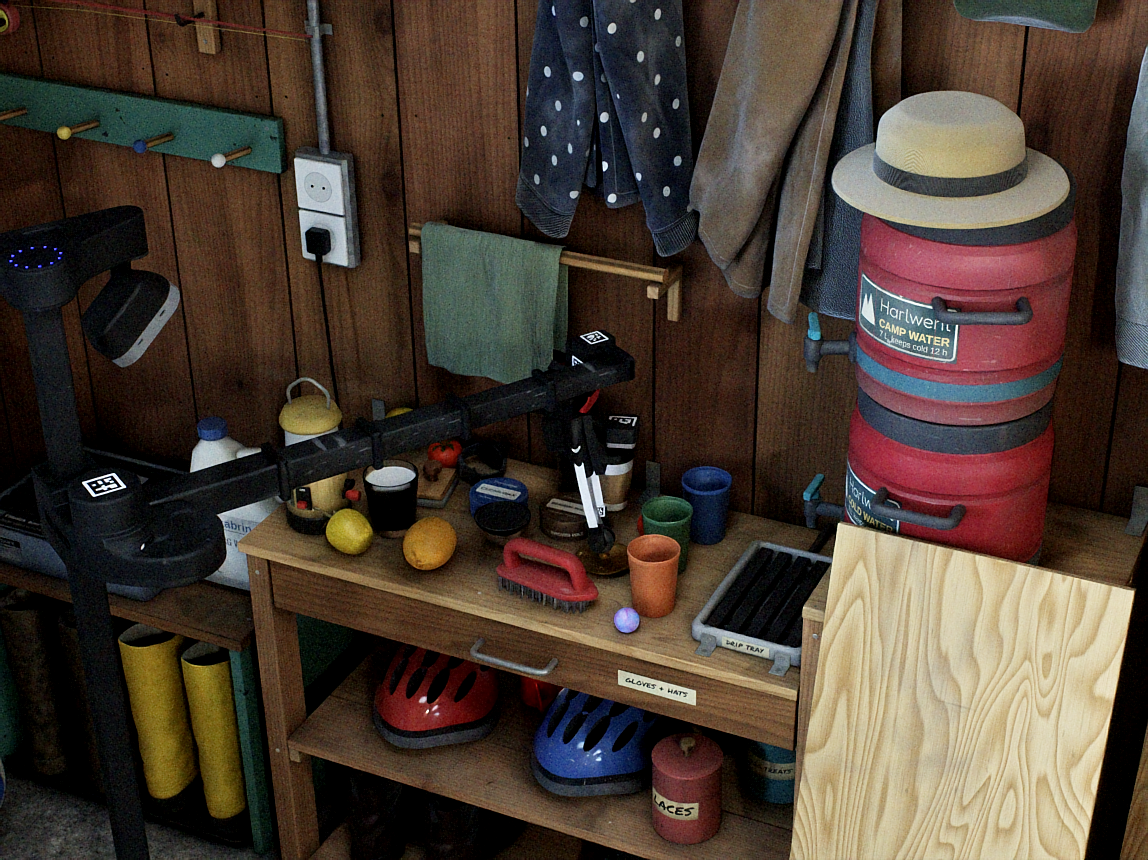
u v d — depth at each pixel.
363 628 2.995
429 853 3.213
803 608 2.607
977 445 2.454
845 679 2.589
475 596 2.883
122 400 3.566
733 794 3.055
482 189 3.013
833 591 2.570
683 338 2.978
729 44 2.612
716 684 2.741
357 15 2.965
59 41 3.241
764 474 3.028
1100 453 2.763
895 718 2.571
